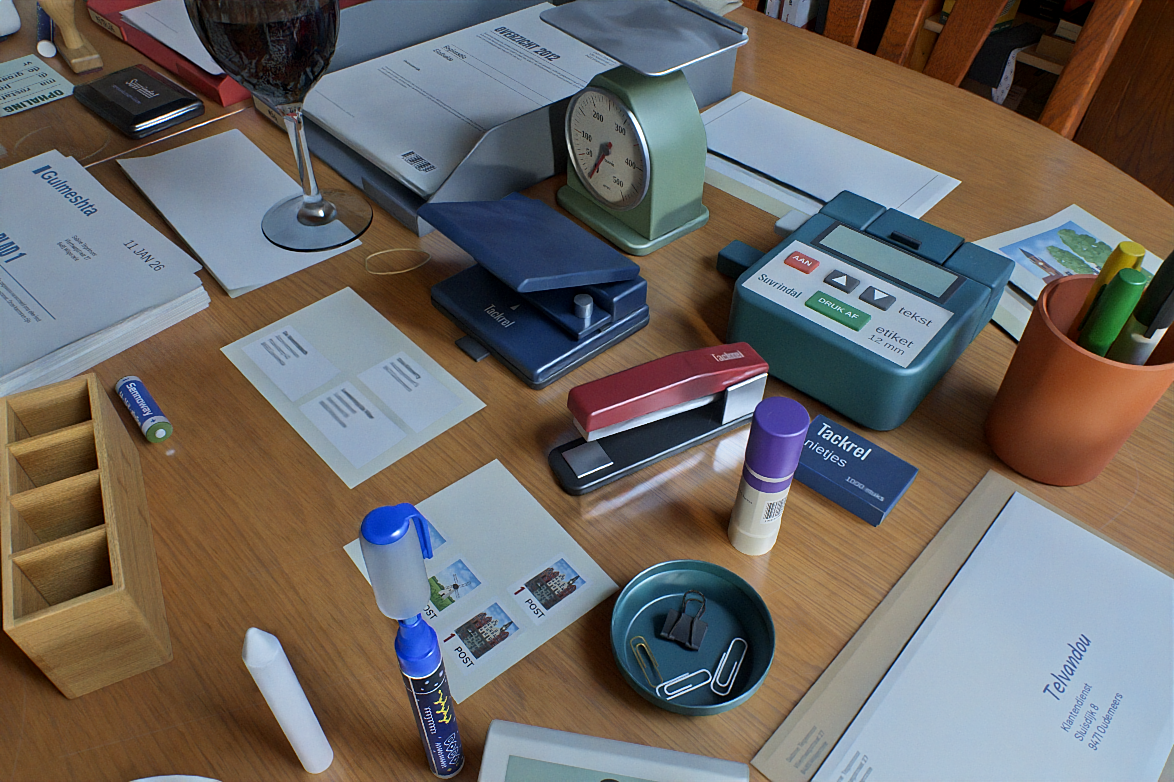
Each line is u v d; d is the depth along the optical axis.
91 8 0.866
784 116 0.766
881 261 0.541
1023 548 0.451
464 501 0.469
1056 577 0.439
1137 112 1.448
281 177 0.685
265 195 0.667
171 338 0.556
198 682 0.395
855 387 0.497
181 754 0.373
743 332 0.533
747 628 0.416
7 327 0.517
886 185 0.691
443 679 0.313
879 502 0.455
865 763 0.372
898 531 0.462
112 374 0.532
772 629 0.395
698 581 0.426
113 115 0.726
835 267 0.536
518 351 0.530
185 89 0.766
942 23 1.740
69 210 0.602
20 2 0.913
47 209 0.602
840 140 0.739
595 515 0.465
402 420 0.509
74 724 0.381
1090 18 0.839
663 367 0.469
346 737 0.379
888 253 0.547
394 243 0.631
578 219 0.657
